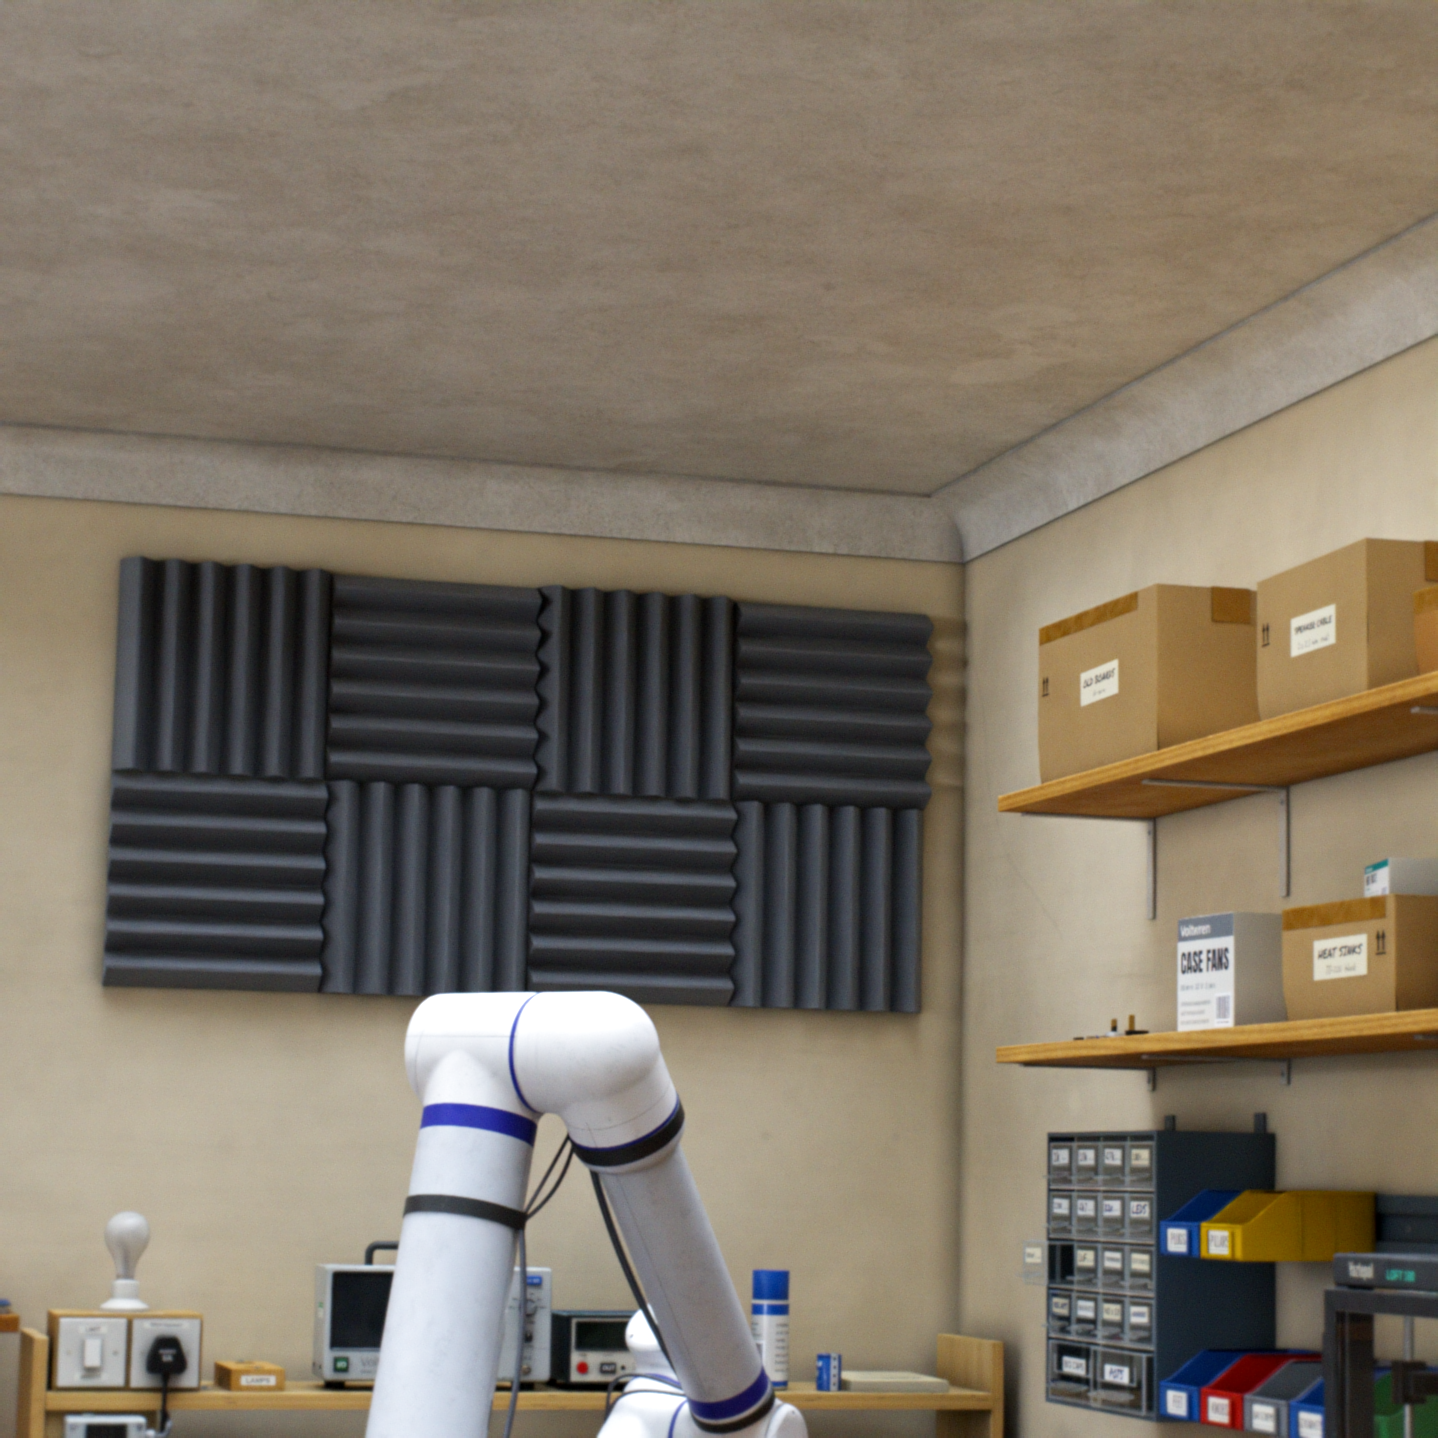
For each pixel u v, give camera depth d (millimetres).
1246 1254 3628
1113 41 2997
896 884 4980
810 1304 4882
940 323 3996
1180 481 4330
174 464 4746
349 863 4737
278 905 4698
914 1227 4941
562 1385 4654
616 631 4892
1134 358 4148
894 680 5017
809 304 3920
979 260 3719
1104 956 4485
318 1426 4663
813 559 5025
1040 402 4392
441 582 4846
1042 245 3655
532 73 3115
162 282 3877
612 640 4895
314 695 4742
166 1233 4637
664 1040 4870
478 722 4832
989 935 4906
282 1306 4669
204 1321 4637
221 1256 4654
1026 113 3204
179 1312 4425
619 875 4843
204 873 4687
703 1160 4864
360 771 4762
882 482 4915
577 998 3716
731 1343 3866
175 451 4727
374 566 4836
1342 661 3417
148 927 4643
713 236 3644
